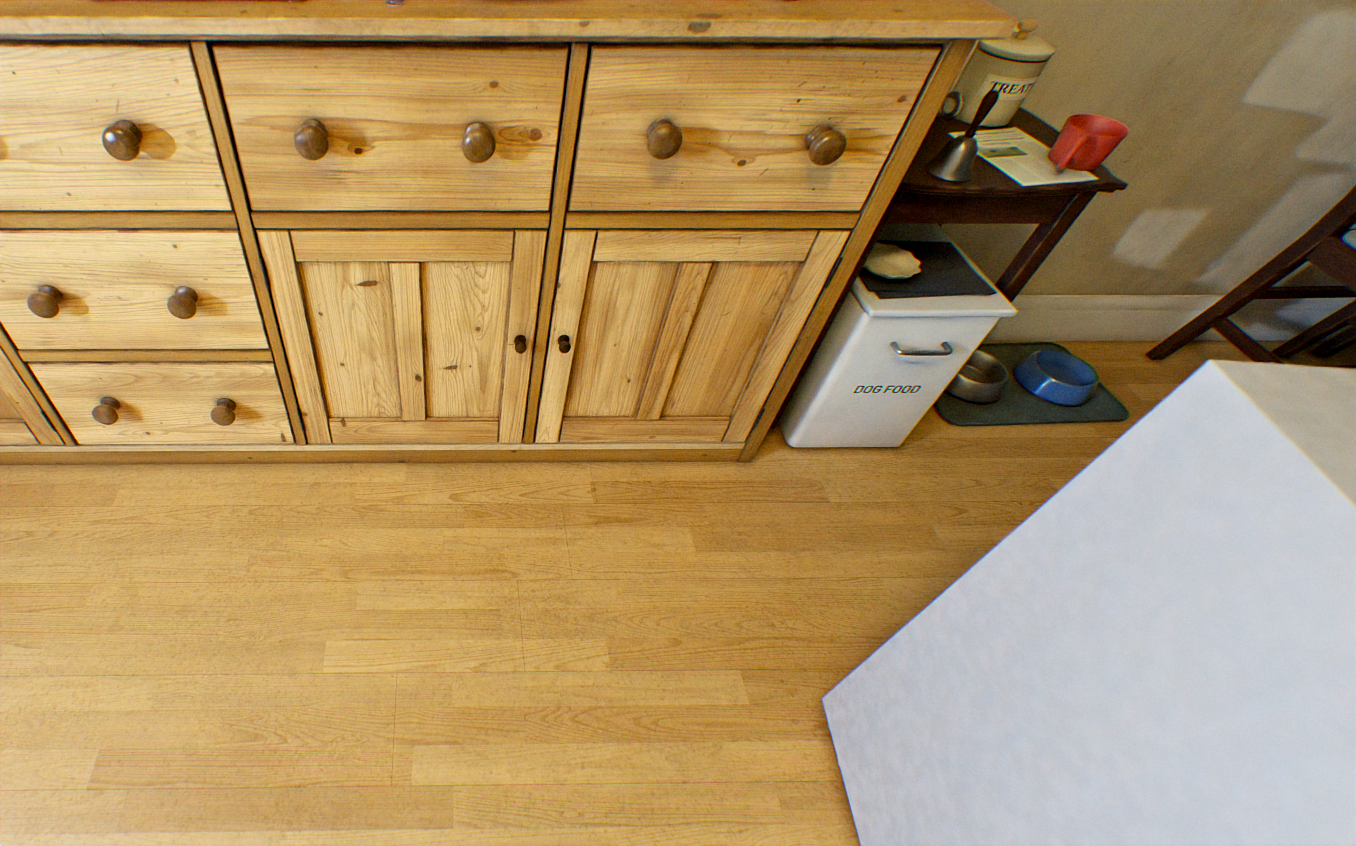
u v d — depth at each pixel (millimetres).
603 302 1273
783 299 1273
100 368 1369
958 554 1456
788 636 1327
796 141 1033
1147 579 641
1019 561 797
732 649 1308
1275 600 536
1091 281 1808
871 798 1054
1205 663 585
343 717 1215
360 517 1509
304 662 1283
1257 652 546
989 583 841
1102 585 688
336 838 1087
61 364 1361
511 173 1066
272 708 1225
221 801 1122
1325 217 1509
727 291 1257
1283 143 1526
